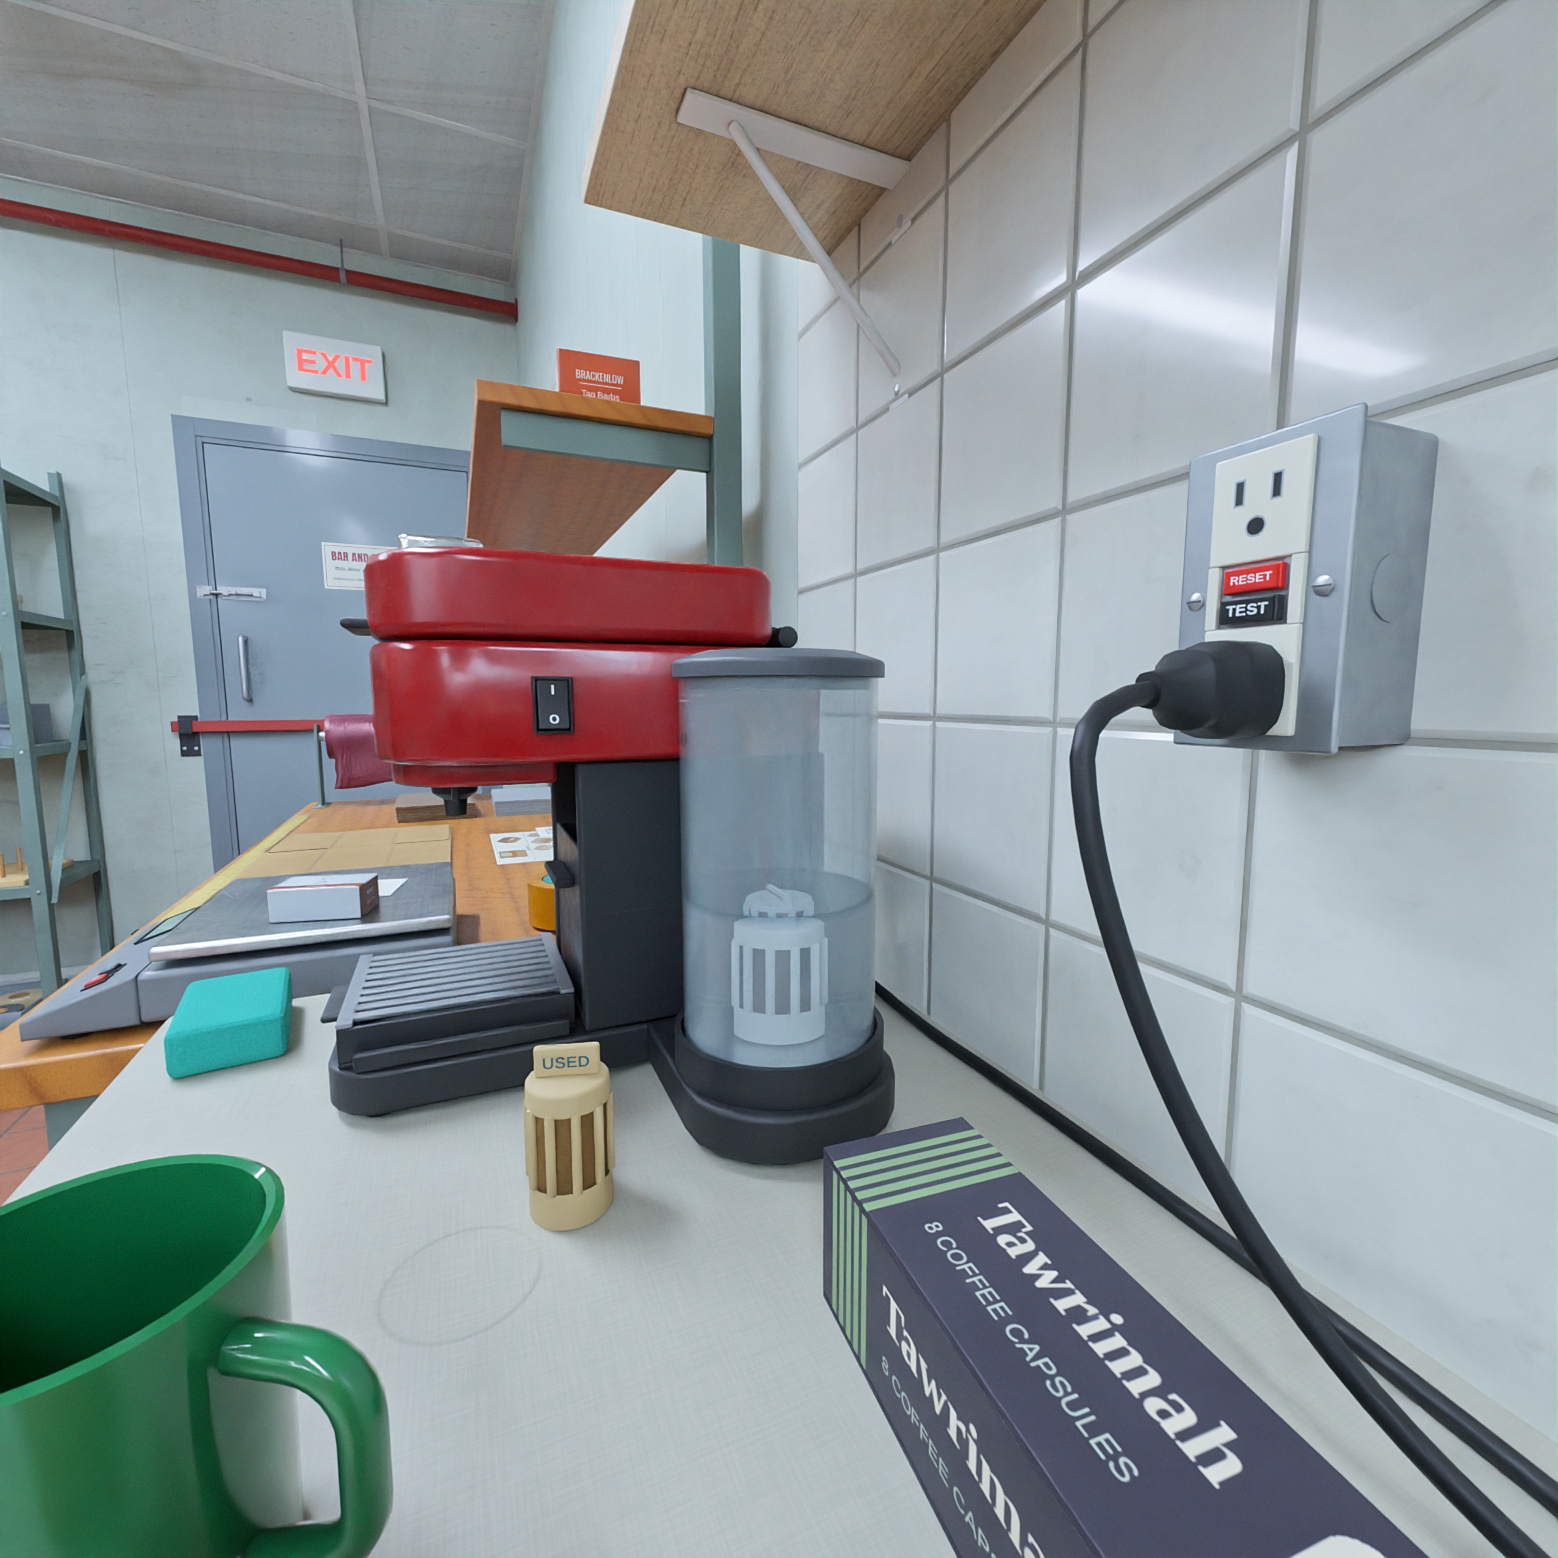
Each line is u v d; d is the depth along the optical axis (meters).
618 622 0.407
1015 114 0.410
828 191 0.527
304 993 0.632
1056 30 0.379
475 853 1.267
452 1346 0.261
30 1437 0.142
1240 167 0.298
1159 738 0.343
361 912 0.668
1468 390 0.236
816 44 0.409
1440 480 0.242
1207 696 0.236
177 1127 0.394
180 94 2.045
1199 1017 0.331
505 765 0.418
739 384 0.737
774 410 0.732
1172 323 0.327
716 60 0.419
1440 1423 0.234
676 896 0.448
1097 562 0.370
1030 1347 0.191
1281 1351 0.259
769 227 0.567
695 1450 0.225
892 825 0.557
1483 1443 0.222
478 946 0.512
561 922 0.533
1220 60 0.303
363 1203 0.334
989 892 0.458
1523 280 0.222
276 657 2.789
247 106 2.083
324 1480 0.217
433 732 0.383
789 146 0.479
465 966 0.476
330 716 1.788
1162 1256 0.302
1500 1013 0.235
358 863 1.161
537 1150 0.317
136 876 2.689
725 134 0.469
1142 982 0.218
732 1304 0.278
